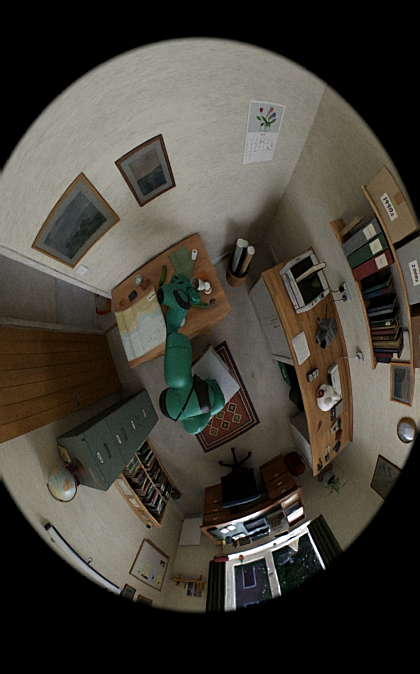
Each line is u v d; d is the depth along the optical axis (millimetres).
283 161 653
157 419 1857
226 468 1719
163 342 1138
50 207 305
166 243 1139
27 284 773
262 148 546
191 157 540
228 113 326
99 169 358
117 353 2042
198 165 603
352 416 814
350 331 817
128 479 1277
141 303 1184
